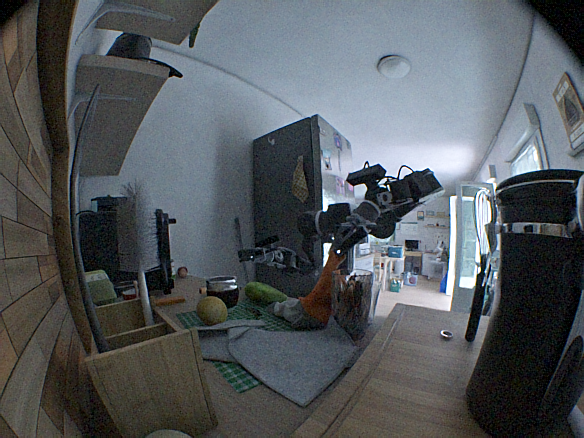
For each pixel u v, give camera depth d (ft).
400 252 12.011
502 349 0.283
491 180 5.890
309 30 2.453
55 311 0.530
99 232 1.654
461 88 2.850
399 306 1.307
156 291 2.597
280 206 4.850
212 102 3.958
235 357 1.014
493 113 3.050
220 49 2.991
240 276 5.489
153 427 0.438
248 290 2.029
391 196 1.489
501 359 0.279
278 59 3.567
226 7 1.665
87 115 0.282
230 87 4.201
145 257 0.819
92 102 0.277
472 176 9.412
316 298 1.412
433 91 3.594
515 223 0.251
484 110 3.197
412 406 0.452
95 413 0.492
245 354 1.067
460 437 0.286
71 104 0.667
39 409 0.176
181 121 3.538
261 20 2.157
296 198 4.506
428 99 4.089
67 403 0.327
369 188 1.525
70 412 0.316
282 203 4.794
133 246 0.791
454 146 6.593
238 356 1.030
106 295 1.037
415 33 1.724
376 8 1.403
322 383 0.845
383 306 10.439
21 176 0.248
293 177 4.172
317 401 0.743
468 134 5.107
